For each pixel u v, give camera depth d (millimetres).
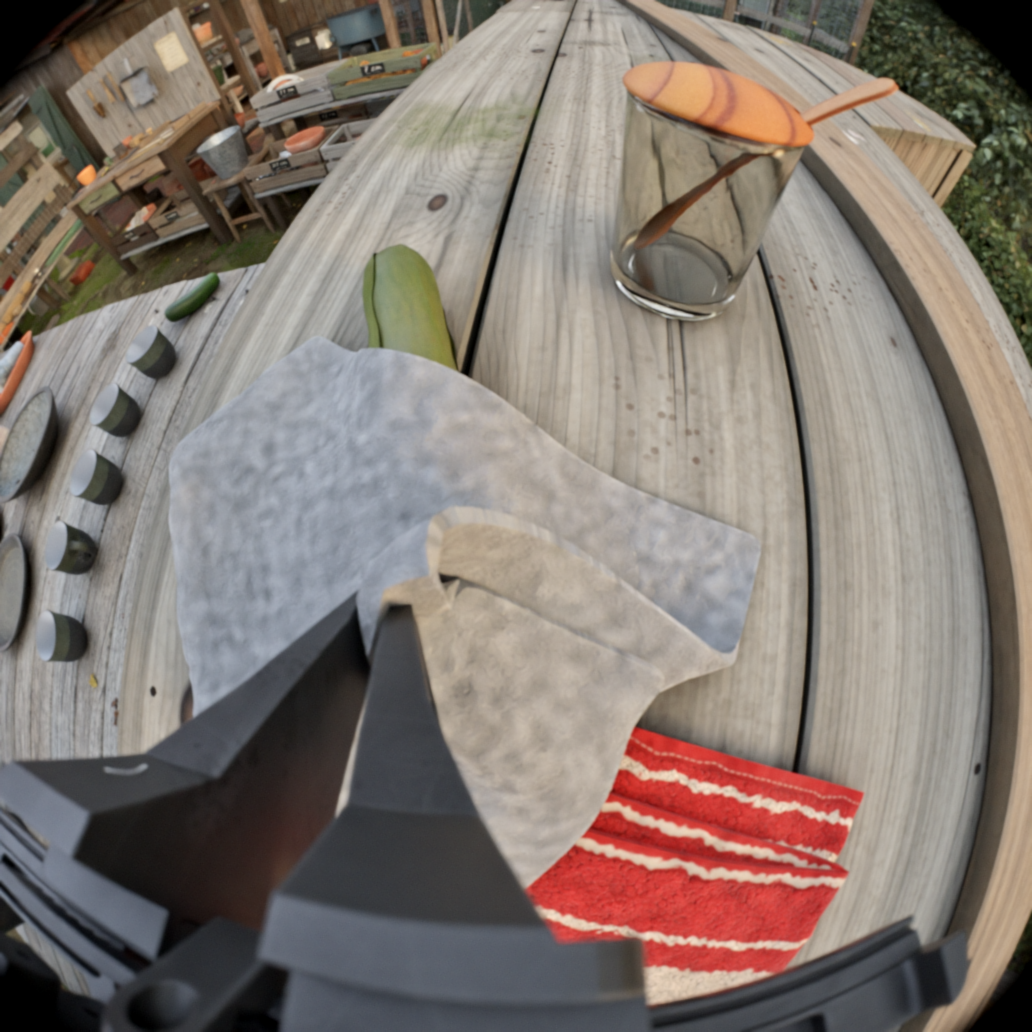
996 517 135
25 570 555
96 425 561
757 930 102
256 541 155
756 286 198
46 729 490
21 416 642
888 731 133
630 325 192
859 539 158
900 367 182
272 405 173
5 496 560
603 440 176
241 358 204
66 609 558
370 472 143
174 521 150
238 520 155
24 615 546
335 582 141
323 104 1293
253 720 56
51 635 491
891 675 140
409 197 235
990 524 140
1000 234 993
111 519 600
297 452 166
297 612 145
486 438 142
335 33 1872
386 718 58
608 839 121
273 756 57
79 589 567
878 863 114
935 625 143
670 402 179
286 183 1498
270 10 2338
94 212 1878
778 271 203
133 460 631
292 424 171
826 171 219
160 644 162
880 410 174
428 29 1798
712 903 109
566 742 112
